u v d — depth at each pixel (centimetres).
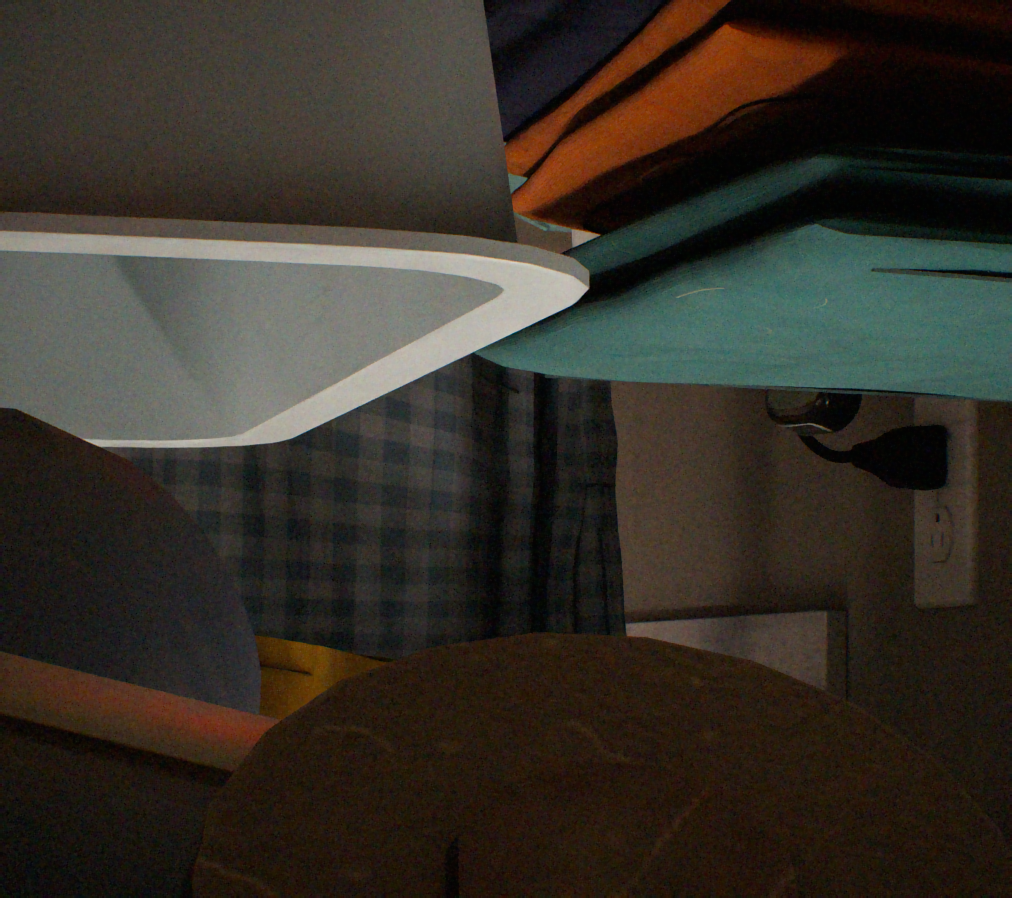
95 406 79.0
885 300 63.4
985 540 136.3
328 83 45.6
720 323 67.4
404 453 158.0
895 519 147.2
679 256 67.4
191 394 78.8
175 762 5.2
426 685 5.4
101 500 7.8
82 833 5.0
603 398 163.4
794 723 5.4
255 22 45.5
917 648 143.8
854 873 5.1
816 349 72.1
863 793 5.3
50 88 44.4
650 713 5.4
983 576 136.4
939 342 70.0
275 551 156.6
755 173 60.8
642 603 188.1
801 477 160.6
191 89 45.0
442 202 46.1
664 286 65.5
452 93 46.9
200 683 7.8
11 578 7.4
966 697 137.7
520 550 159.9
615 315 68.9
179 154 44.7
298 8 45.8
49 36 44.5
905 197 59.7
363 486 158.1
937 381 79.2
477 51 48.0
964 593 137.2
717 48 60.3
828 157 57.9
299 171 45.2
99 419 79.1
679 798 5.1
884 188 59.1
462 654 5.5
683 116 65.3
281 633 156.5
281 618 156.5
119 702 5.5
